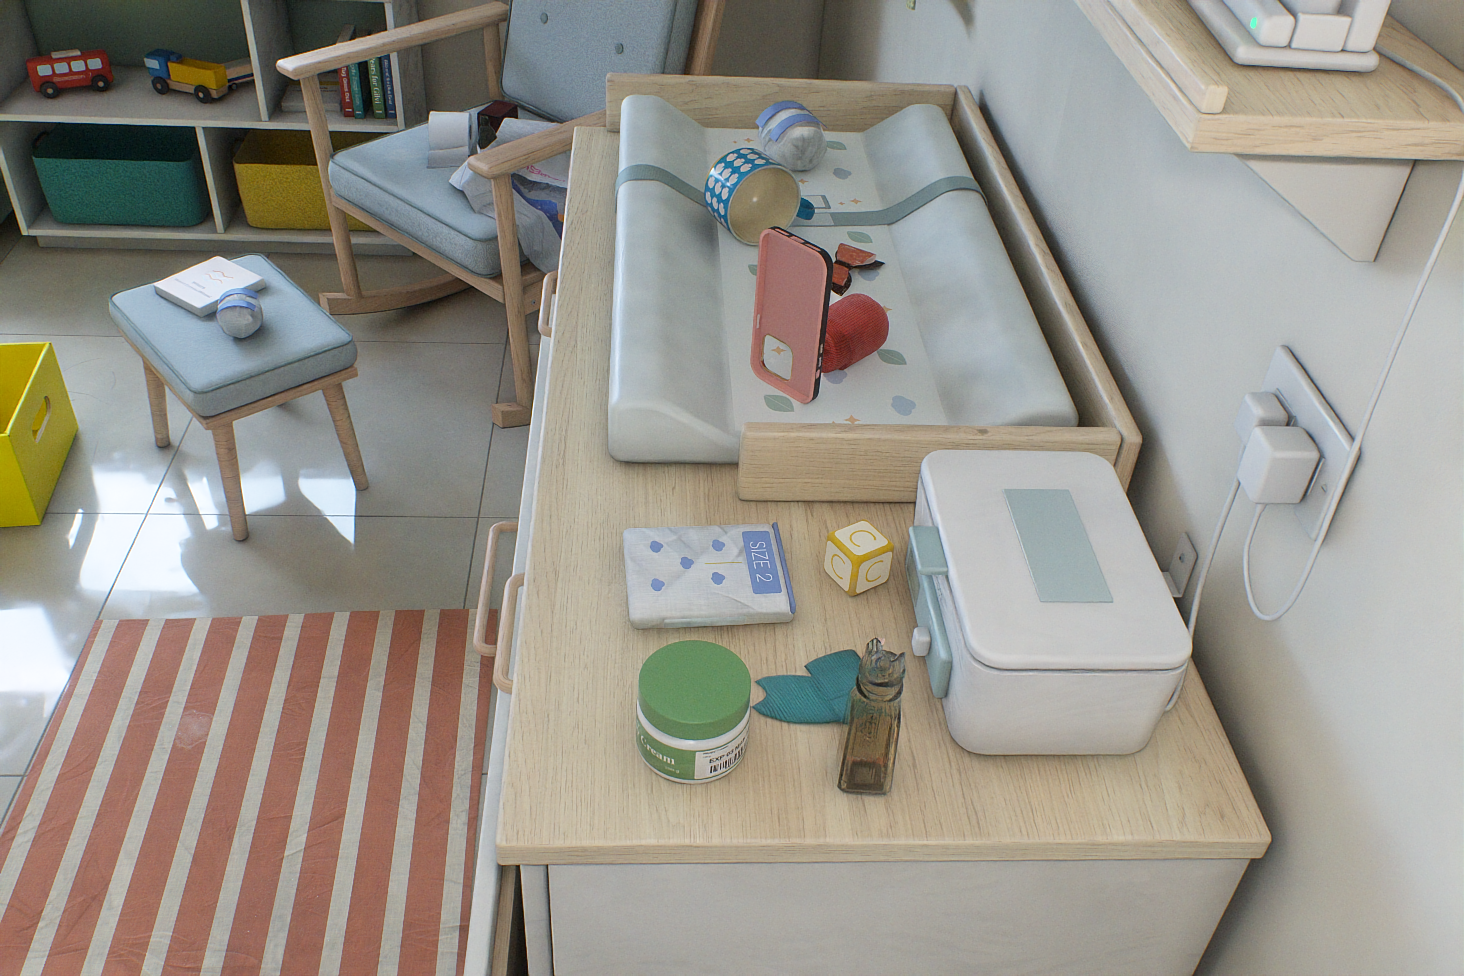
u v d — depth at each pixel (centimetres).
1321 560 82.8
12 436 223.2
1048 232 138.9
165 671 207.7
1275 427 82.8
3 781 189.9
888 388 119.4
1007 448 107.7
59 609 217.7
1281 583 87.9
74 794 188.3
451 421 265.0
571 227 147.0
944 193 143.8
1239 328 94.5
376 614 220.5
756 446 106.4
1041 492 96.0
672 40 247.4
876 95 166.2
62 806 186.6
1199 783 89.0
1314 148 63.4
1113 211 119.9
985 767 89.1
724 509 109.3
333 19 308.5
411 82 301.9
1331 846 81.2
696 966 93.4
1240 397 94.2
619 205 138.2
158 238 308.6
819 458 107.4
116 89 301.8
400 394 271.5
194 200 306.6
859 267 135.8
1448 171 70.2
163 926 172.7
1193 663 98.1
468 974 101.0
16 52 299.3
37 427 254.3
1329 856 81.4
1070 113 132.2
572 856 83.2
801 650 96.9
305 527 237.2
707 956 92.6
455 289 303.0
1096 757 90.3
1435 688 70.8
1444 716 70.0
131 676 206.5
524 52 271.1
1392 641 74.9
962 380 119.2
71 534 232.3
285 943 171.7
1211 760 90.7
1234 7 69.7
